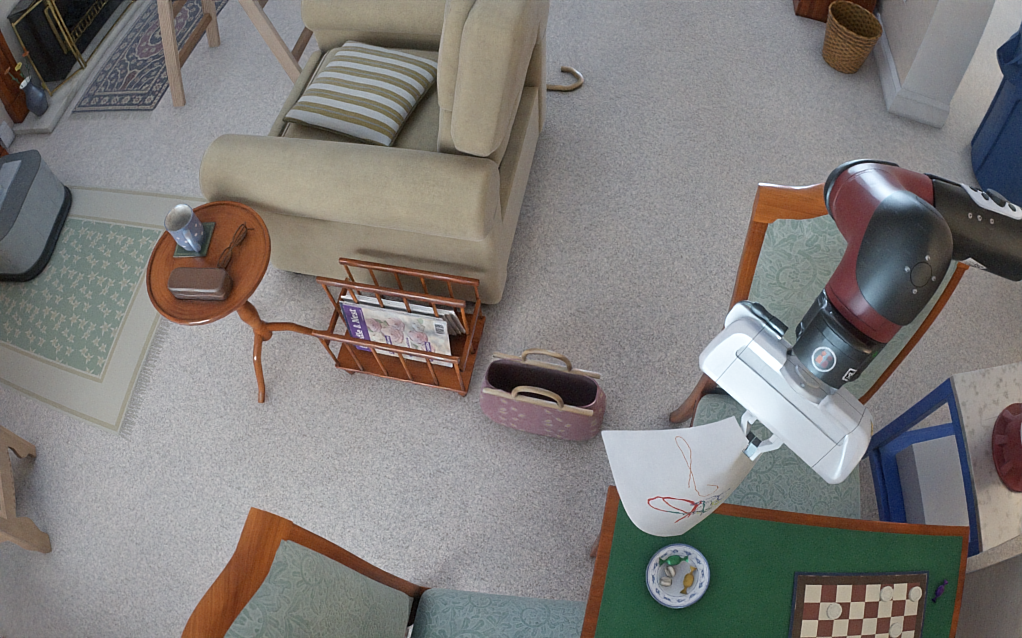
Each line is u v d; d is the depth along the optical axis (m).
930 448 1.474
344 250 1.872
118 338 2.073
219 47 2.727
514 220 2.063
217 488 1.842
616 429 1.881
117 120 2.576
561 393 1.917
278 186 1.570
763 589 1.023
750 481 1.291
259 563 0.807
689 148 2.318
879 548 1.032
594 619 1.022
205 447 1.900
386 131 1.727
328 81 1.799
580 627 1.200
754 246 1.088
